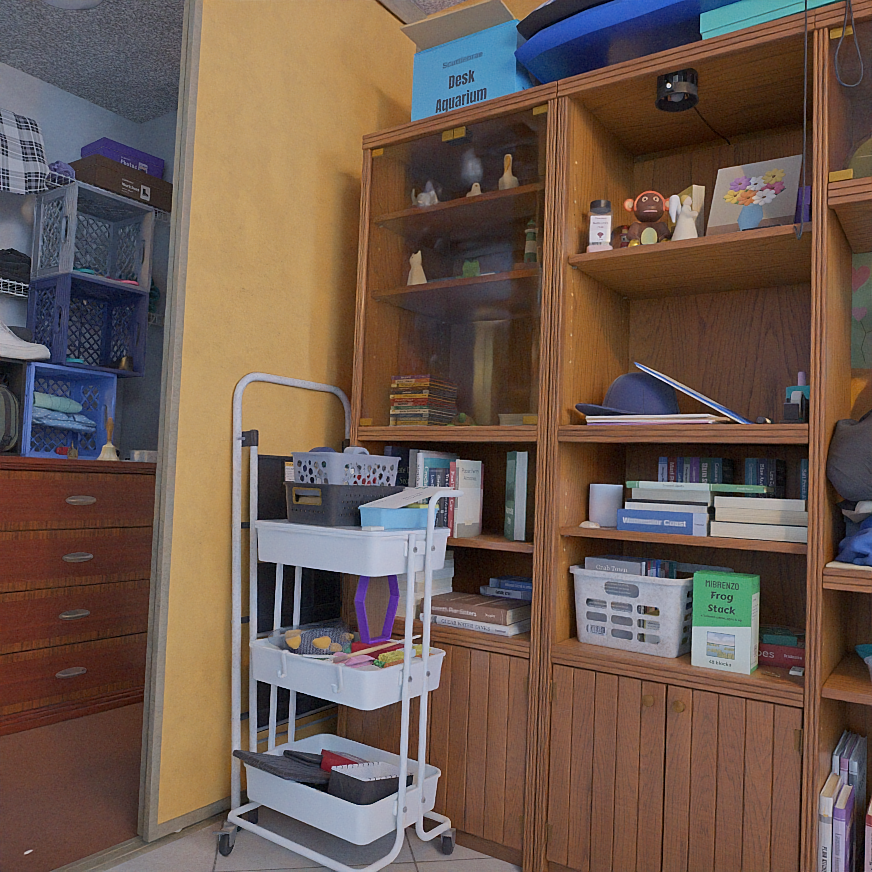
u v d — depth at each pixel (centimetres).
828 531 151.5
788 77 170.2
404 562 168.9
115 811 196.3
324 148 227.2
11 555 250.1
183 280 185.4
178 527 185.5
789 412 152.3
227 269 197.5
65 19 277.0
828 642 152.7
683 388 167.3
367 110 243.5
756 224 162.0
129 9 269.7
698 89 177.1
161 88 325.9
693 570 195.1
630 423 168.3
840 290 165.1
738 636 153.0
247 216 202.9
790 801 143.2
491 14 200.9
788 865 142.6
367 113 243.5
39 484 257.7
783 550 149.0
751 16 161.9
